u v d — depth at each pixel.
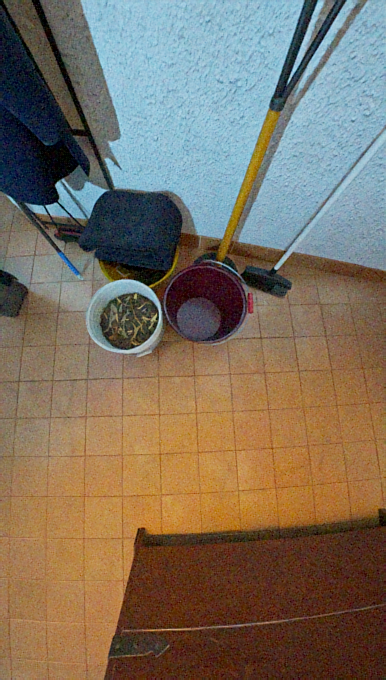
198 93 0.397
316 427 0.816
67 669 0.641
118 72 0.378
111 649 0.380
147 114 0.452
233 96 0.392
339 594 0.466
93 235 0.616
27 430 0.804
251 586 0.509
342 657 0.344
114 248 0.649
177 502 0.761
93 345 0.873
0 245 0.964
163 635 0.408
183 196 0.683
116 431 0.808
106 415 0.819
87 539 0.732
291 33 0.286
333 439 0.808
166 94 0.407
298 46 0.234
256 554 0.607
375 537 0.624
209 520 0.749
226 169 0.559
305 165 0.504
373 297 0.929
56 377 0.846
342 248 0.781
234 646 0.383
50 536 0.732
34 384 0.839
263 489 0.773
